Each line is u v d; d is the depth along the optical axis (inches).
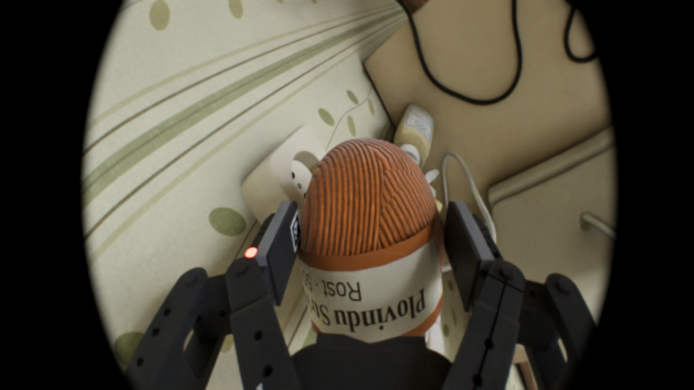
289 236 4.46
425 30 14.83
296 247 4.84
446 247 4.72
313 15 14.26
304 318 8.06
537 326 2.79
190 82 7.20
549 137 14.47
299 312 7.98
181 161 6.40
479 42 13.92
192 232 6.15
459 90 15.60
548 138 14.52
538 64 13.06
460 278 3.93
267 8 11.12
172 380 2.35
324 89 12.88
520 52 13.03
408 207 4.27
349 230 4.20
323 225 4.33
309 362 2.34
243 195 7.55
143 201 5.41
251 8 10.26
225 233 6.85
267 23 10.82
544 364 2.74
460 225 3.97
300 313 8.00
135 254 4.98
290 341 7.43
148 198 5.51
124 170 5.21
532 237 11.83
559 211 11.56
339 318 4.25
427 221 4.43
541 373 2.66
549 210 12.08
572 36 11.54
